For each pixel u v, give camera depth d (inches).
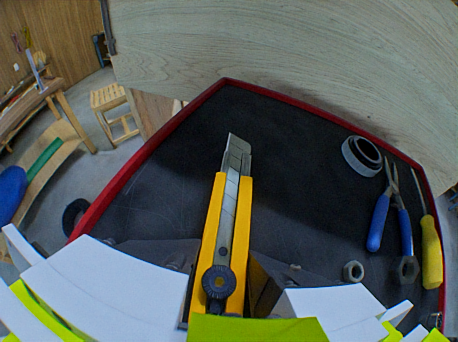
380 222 4.89
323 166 6.97
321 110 9.48
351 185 6.50
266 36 10.72
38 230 25.99
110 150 50.58
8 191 16.03
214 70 14.80
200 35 12.27
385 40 6.82
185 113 7.64
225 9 9.83
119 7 10.65
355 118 12.67
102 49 93.07
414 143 10.78
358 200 6.04
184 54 14.32
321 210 5.58
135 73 18.36
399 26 5.36
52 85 23.27
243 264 3.72
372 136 8.93
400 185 7.01
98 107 37.45
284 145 7.44
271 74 13.15
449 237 40.29
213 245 3.93
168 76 17.18
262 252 4.50
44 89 21.80
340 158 7.49
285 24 9.46
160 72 17.05
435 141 9.07
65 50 60.36
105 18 11.39
